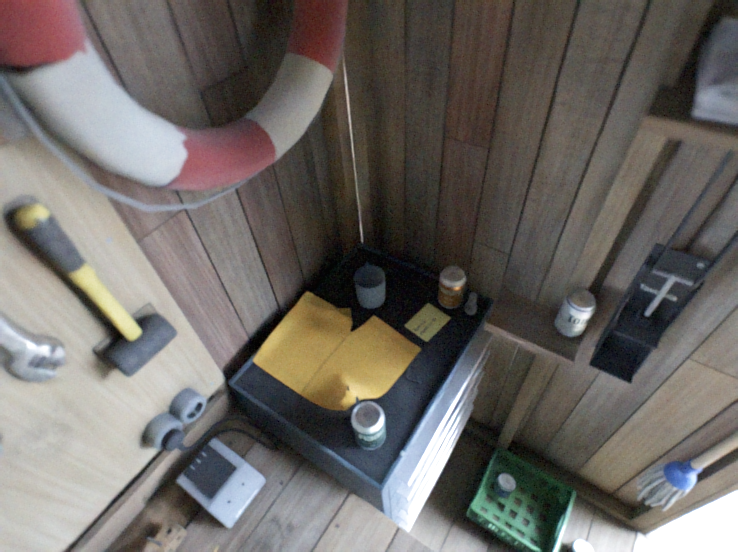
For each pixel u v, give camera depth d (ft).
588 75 2.386
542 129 2.737
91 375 2.266
